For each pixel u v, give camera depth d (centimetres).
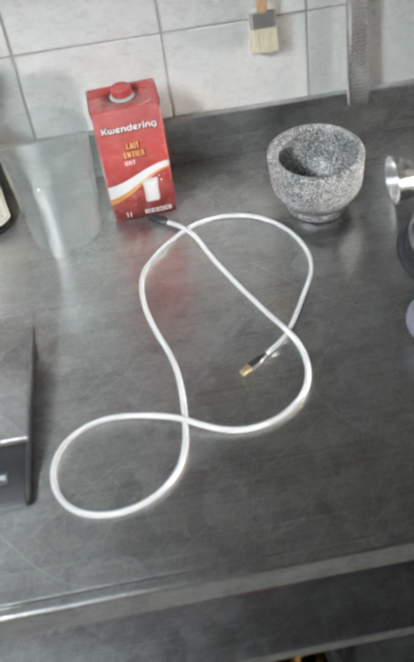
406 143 128.8
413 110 129.9
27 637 115.3
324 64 124.5
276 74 124.3
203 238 116.8
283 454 90.3
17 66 117.3
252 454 90.6
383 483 86.8
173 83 122.7
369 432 91.4
